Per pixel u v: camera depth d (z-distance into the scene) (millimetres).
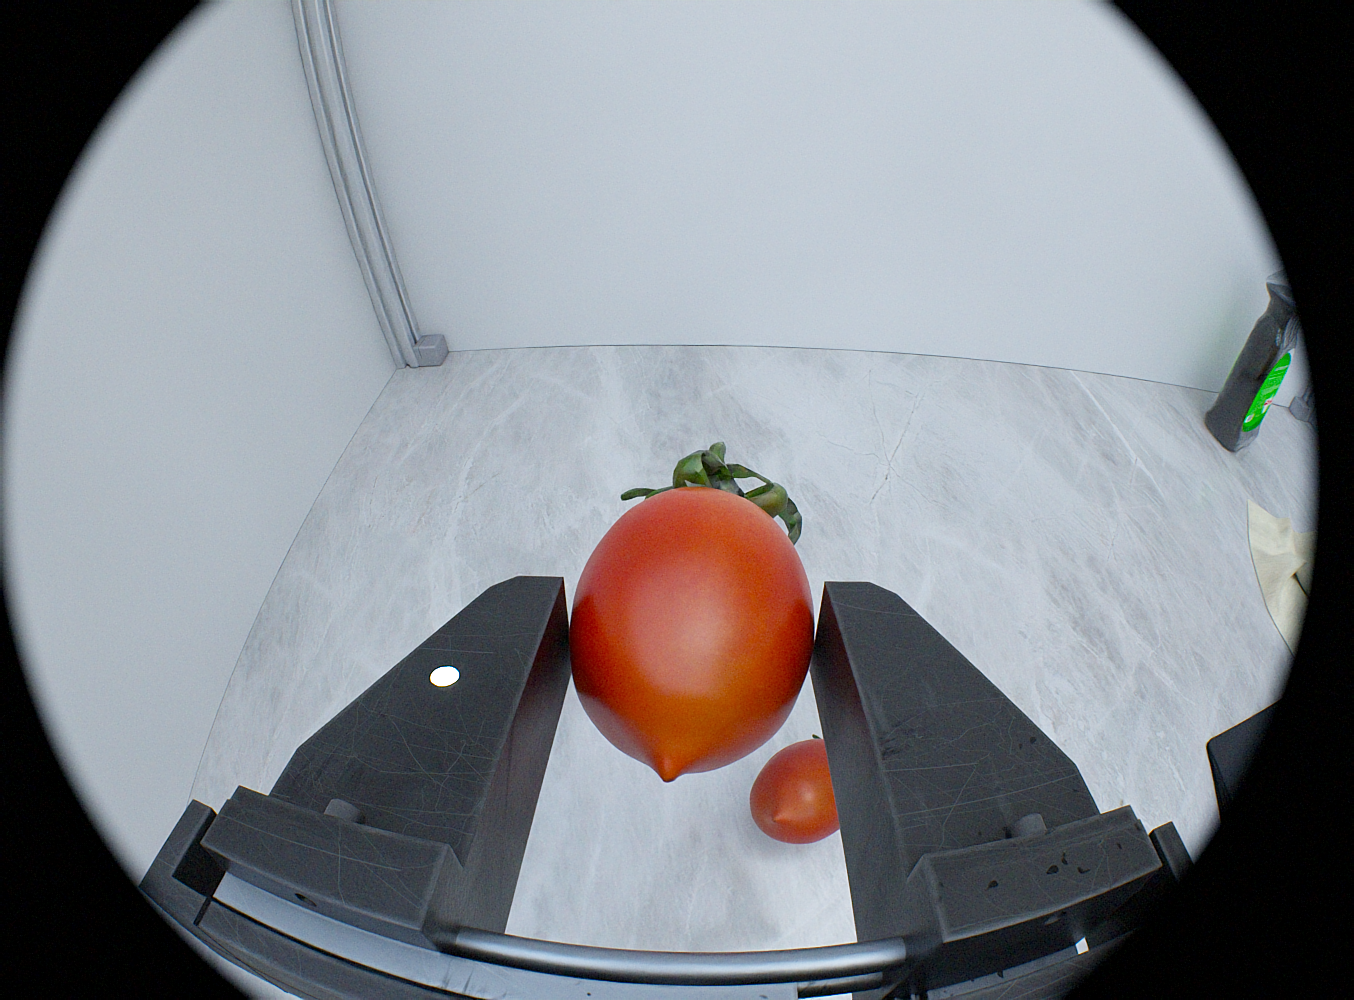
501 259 553
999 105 368
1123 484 430
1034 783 65
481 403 569
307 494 480
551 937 245
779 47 374
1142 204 388
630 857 280
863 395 536
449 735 80
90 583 231
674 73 403
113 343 245
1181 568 357
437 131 450
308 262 449
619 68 403
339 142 427
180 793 276
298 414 462
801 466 478
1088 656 326
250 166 343
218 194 316
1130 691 298
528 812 89
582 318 598
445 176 486
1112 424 487
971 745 75
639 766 319
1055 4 275
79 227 193
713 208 495
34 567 184
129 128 206
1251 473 415
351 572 432
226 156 312
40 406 189
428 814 66
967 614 367
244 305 374
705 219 504
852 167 445
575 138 454
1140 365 524
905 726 80
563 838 289
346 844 53
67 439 214
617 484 479
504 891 72
